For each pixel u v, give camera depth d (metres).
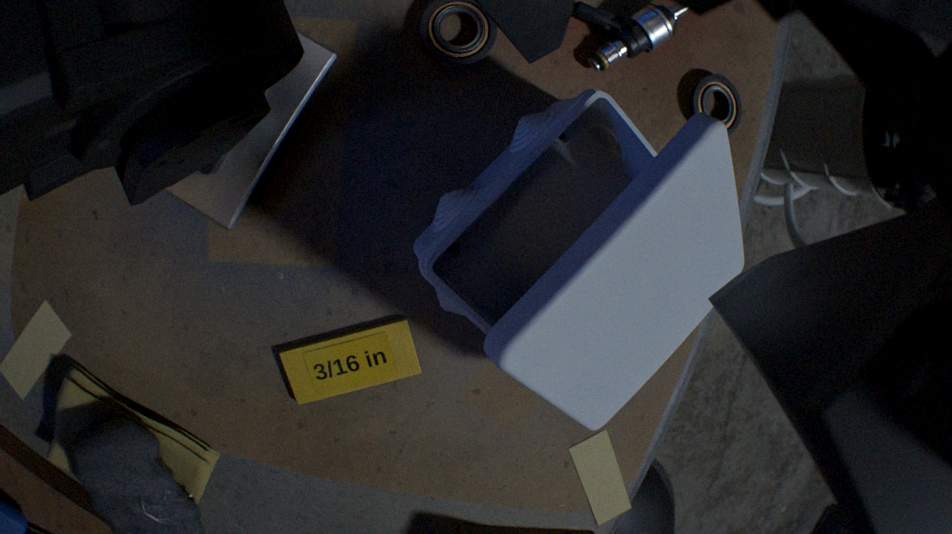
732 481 1.564
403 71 0.224
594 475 0.292
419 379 0.256
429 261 0.198
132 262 0.214
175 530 0.206
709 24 0.249
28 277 0.200
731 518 1.615
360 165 0.229
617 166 0.251
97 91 0.068
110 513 0.196
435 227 0.220
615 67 0.243
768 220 1.363
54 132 0.079
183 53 0.077
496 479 0.278
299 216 0.228
